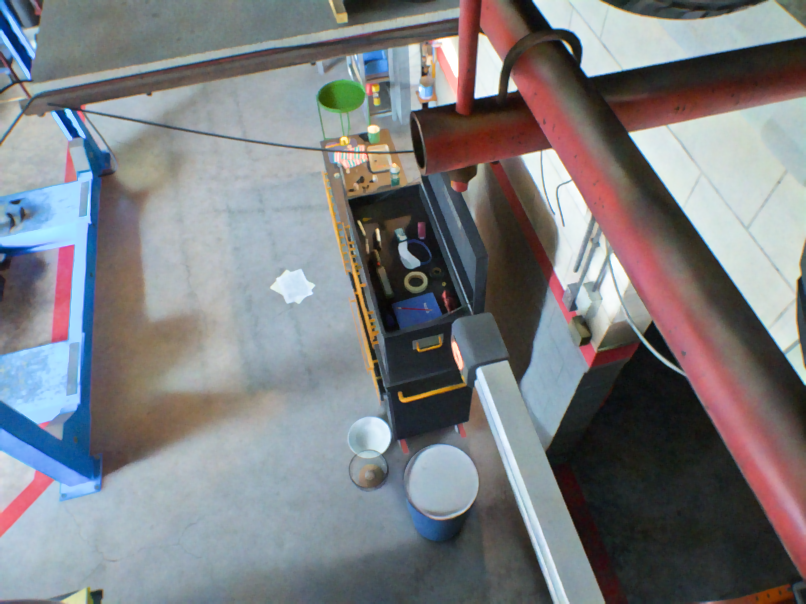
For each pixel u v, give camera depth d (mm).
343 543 3500
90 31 2195
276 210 5004
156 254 4769
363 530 3539
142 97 5912
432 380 3087
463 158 419
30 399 3847
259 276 4619
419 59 5037
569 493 3630
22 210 4729
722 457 3732
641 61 1604
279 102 5808
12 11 4176
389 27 2210
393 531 3532
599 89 422
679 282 278
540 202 2585
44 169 5364
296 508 3620
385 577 3391
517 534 3505
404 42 2268
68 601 2632
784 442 233
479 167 3378
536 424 3482
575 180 345
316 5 2251
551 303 2751
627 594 3310
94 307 4493
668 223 293
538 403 3340
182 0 2299
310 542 3507
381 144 4050
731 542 3448
